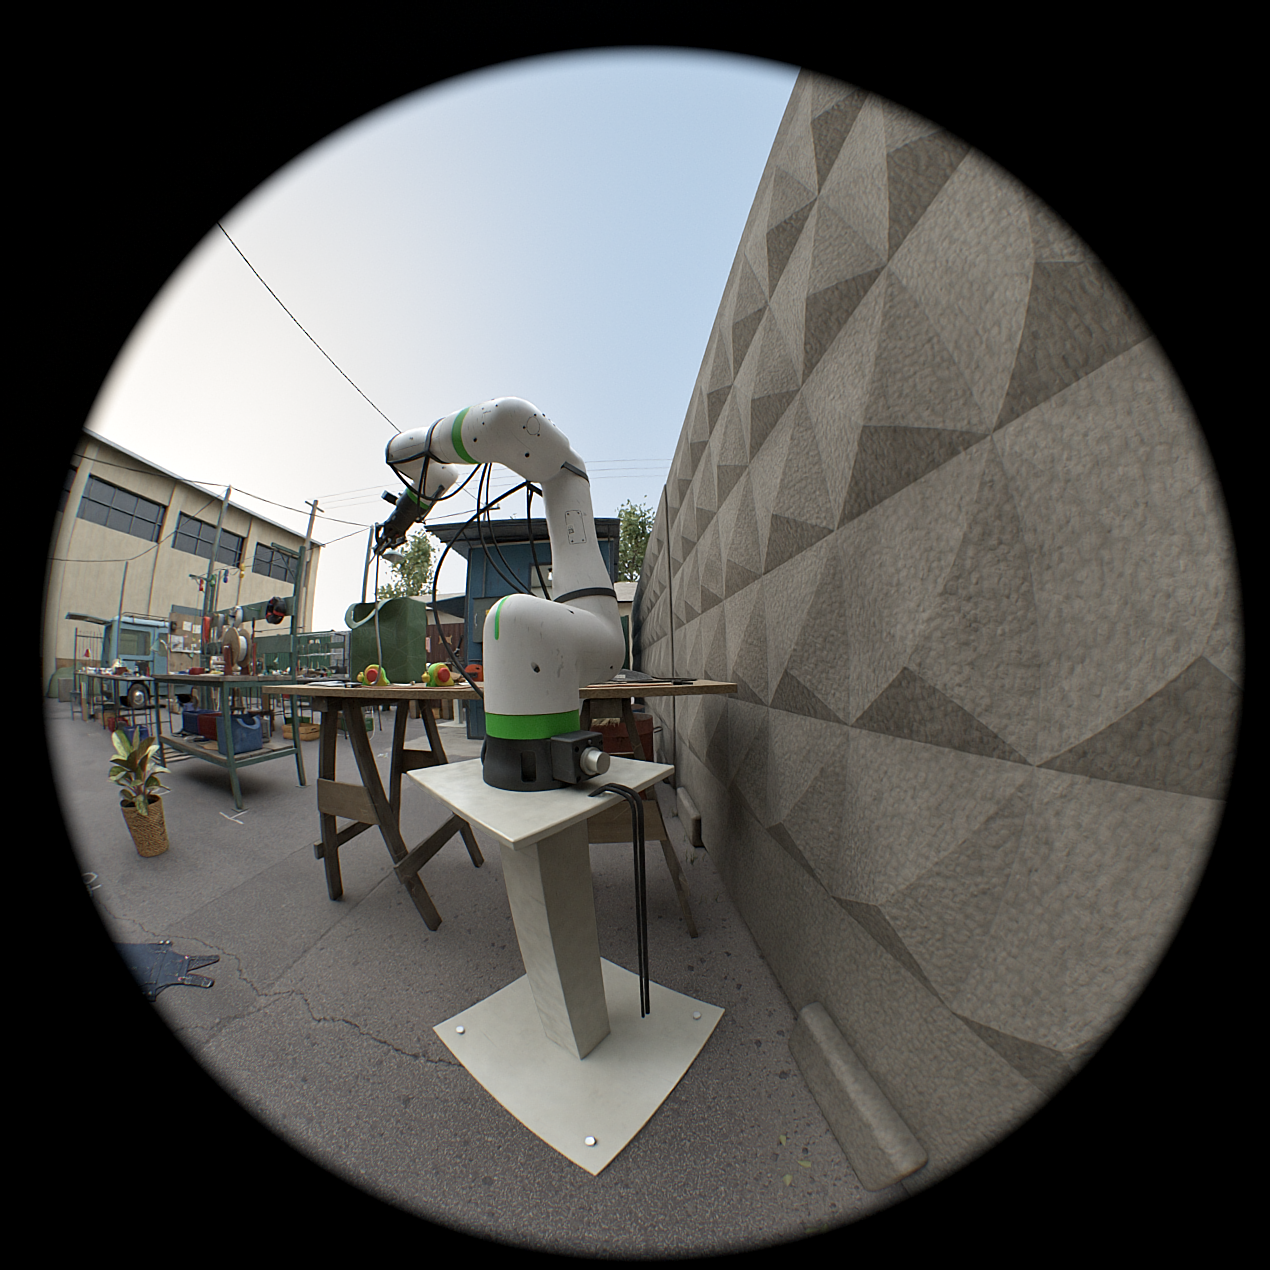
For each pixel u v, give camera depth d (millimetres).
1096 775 96
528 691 404
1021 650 180
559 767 395
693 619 1484
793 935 527
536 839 282
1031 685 170
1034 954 87
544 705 411
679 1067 354
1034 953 88
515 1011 481
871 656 386
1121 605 77
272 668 5816
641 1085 313
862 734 420
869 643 391
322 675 2951
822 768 501
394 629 1072
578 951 423
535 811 329
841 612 470
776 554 665
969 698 231
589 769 391
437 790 364
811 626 534
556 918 399
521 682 402
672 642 2050
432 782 390
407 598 1075
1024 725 174
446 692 695
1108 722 88
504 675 403
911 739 324
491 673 412
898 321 216
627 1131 207
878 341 254
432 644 6252
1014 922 127
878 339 253
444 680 857
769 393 565
